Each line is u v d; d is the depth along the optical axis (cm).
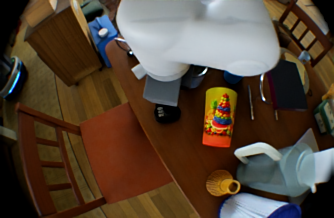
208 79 45.3
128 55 47.8
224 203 32.3
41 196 26.2
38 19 55.2
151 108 42.1
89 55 102.2
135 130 67.1
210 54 12.1
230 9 10.5
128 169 61.2
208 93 37.8
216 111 34.7
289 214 14.5
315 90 45.2
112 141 65.2
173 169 36.7
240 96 43.6
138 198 93.4
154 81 25.1
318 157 26.5
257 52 10.7
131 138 65.9
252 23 10.0
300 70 42.4
